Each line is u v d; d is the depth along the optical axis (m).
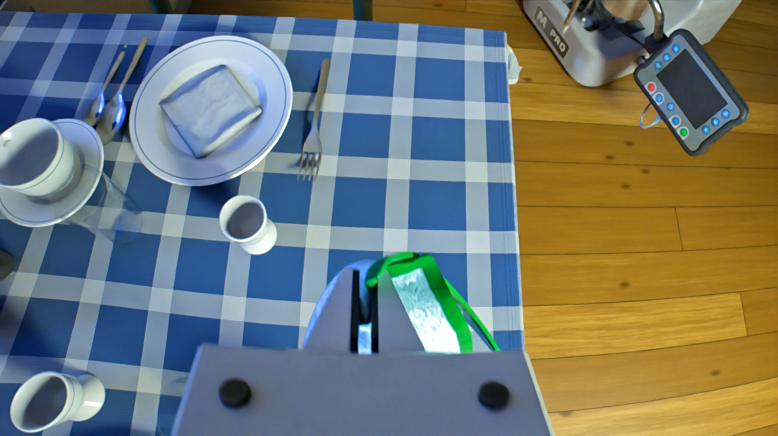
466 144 0.598
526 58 1.644
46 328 0.391
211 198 0.502
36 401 0.334
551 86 1.607
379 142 0.578
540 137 1.506
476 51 0.668
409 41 0.655
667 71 1.239
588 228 1.391
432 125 0.602
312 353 0.091
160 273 0.450
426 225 0.540
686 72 1.203
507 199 0.572
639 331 1.268
